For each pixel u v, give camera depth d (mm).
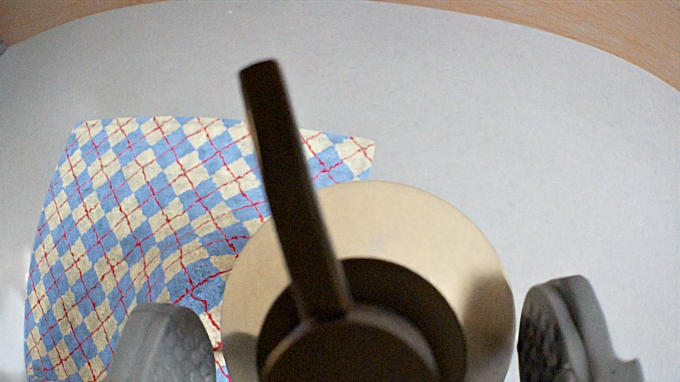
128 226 319
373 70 386
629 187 312
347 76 384
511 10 402
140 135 364
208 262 245
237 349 88
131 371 62
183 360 76
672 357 227
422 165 334
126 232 316
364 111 363
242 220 293
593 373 50
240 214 299
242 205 309
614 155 328
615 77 376
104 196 334
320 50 404
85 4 485
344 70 388
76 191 340
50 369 254
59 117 399
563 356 57
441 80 376
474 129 348
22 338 271
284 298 62
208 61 409
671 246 280
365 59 394
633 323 255
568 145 336
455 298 79
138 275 281
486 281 86
